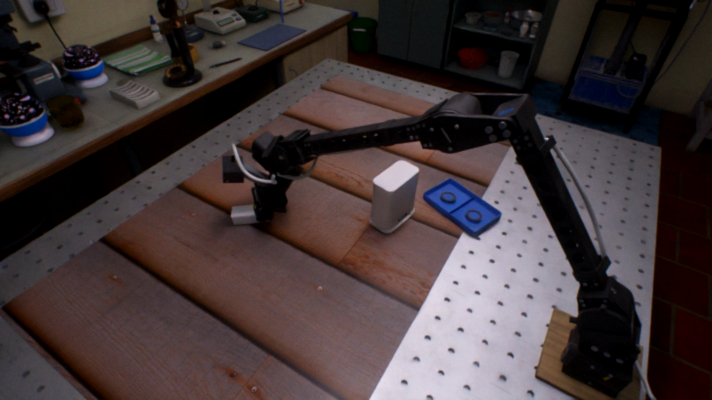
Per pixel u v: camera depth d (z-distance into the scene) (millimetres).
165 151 2049
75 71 1348
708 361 1479
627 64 2659
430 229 984
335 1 3876
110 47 1617
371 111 1408
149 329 782
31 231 1224
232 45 1695
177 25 1343
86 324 790
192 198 1067
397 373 720
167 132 2016
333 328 785
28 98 1106
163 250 932
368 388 699
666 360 1483
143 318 800
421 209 1037
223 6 2001
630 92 2514
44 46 1436
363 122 1353
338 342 763
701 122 2445
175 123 2037
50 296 838
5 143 1151
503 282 868
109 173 1833
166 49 1664
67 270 888
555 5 2783
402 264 903
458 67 3179
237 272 886
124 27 1648
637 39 2719
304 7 2077
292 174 913
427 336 779
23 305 821
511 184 1114
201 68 1526
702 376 1437
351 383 706
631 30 2406
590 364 657
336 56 2089
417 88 1540
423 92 1516
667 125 2707
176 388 698
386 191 886
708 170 2341
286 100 1469
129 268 893
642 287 858
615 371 646
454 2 2838
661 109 2872
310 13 2006
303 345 758
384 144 684
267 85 1904
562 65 3077
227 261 909
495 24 2957
